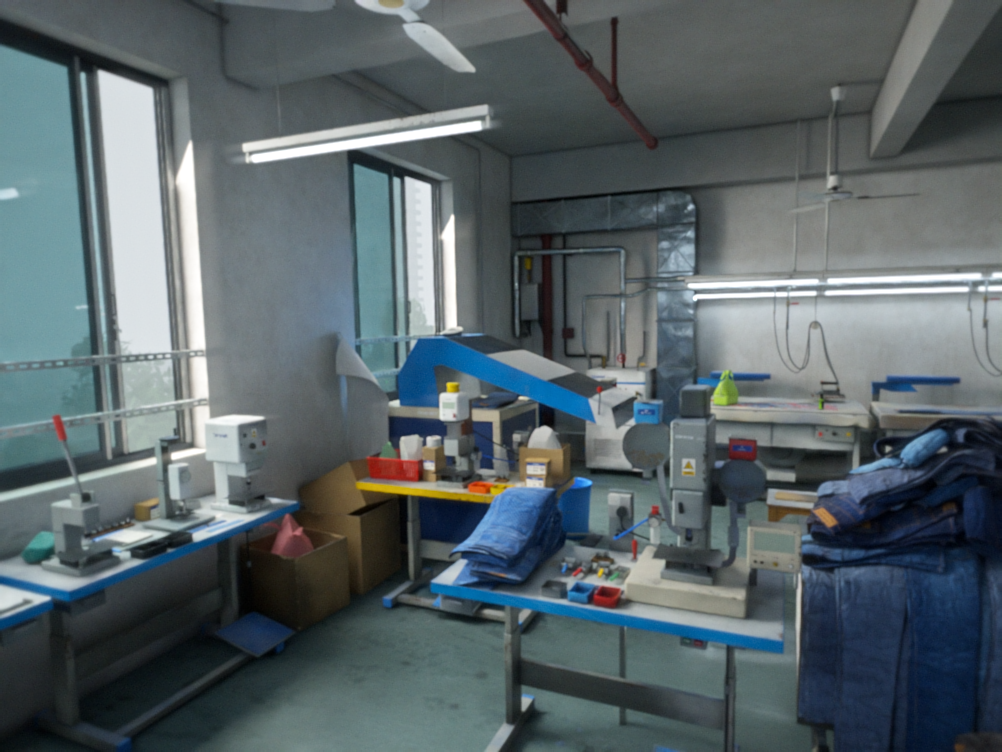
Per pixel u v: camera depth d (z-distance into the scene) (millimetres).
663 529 5177
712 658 3239
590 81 5019
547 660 3248
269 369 4023
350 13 3279
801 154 6167
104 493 3069
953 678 2203
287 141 2869
